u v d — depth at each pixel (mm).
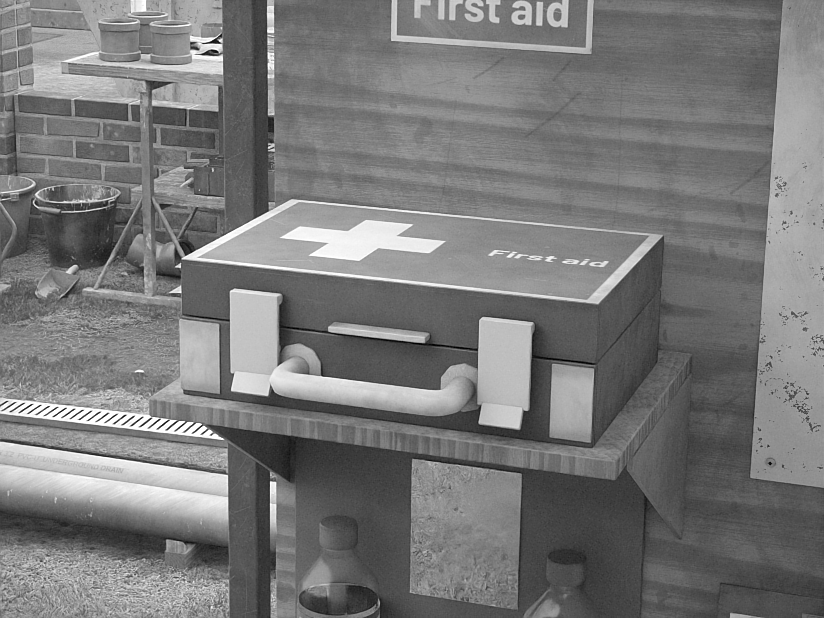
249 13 1602
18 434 5112
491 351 1282
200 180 6180
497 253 1381
